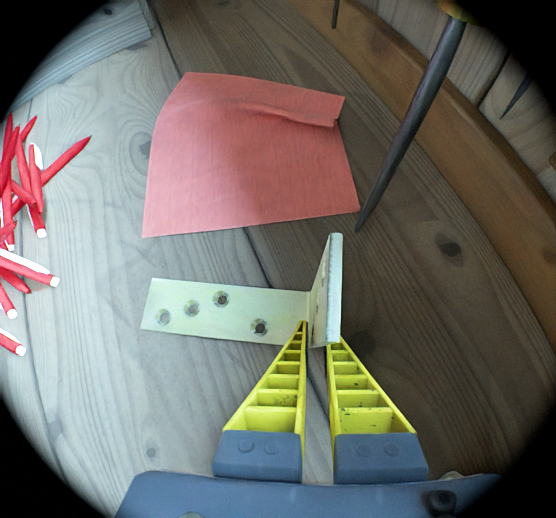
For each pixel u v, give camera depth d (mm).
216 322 196
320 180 237
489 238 212
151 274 215
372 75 264
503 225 194
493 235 207
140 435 176
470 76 185
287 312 197
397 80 235
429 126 225
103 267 219
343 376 106
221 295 207
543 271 172
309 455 169
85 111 286
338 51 298
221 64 300
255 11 341
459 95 193
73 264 221
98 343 198
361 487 59
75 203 242
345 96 274
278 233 224
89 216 236
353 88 278
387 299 203
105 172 253
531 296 189
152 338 198
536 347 184
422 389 180
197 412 181
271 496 57
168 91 288
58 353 196
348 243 219
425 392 180
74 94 299
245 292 203
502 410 171
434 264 210
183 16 347
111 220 234
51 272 219
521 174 167
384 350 190
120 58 318
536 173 168
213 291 204
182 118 264
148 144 262
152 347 196
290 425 90
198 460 170
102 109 285
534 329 189
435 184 235
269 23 328
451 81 204
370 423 87
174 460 170
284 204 230
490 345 188
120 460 170
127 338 199
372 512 51
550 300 173
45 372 191
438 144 225
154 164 250
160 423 178
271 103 272
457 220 222
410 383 182
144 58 314
